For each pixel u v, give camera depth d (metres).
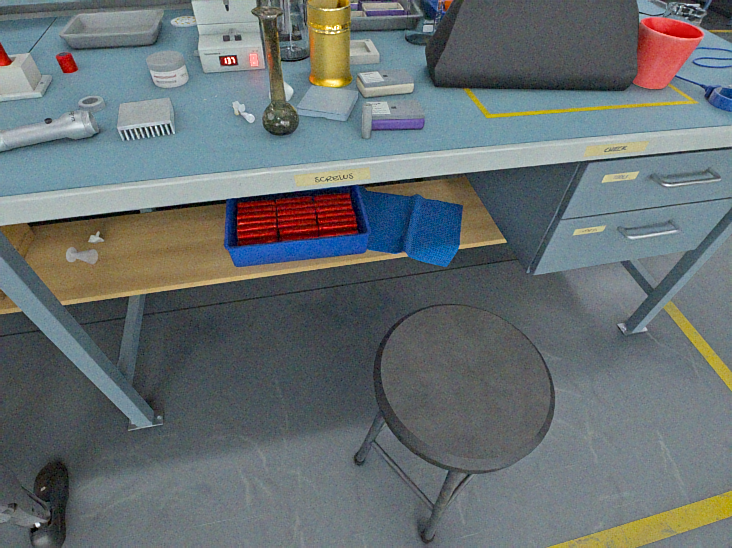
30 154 0.562
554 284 1.472
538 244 0.945
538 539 0.953
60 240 1.258
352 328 1.323
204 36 0.740
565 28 0.674
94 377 0.880
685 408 1.177
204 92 0.691
